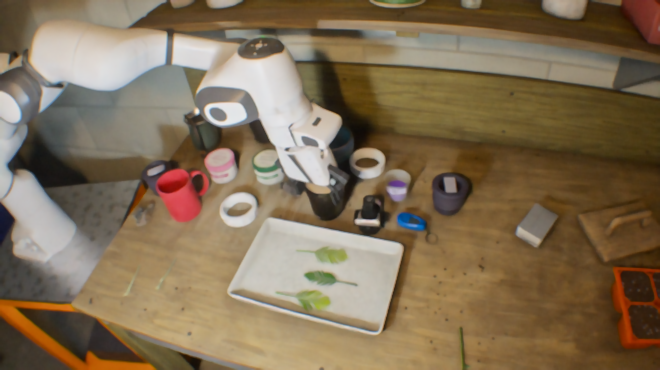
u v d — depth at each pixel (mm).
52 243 949
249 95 597
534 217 793
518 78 873
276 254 824
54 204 969
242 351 678
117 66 585
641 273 641
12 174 800
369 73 966
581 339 622
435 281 748
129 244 876
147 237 888
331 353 665
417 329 682
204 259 832
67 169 1700
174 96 1208
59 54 548
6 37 1178
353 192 935
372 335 669
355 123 1088
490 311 689
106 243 978
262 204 931
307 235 849
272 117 632
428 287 741
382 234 841
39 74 574
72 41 548
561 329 643
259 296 755
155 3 976
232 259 827
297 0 756
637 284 626
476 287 729
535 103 900
